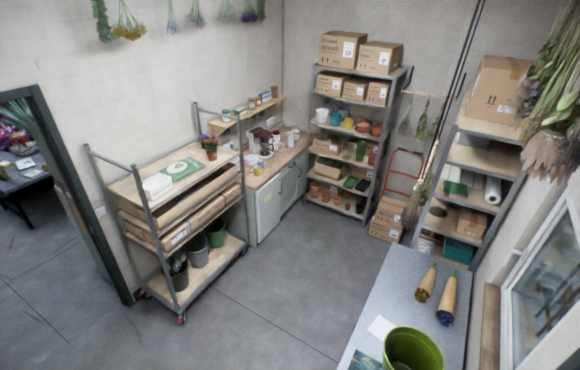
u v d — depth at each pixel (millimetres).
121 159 2409
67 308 2941
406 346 1708
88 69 2004
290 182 3927
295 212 4209
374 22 3189
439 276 2287
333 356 2609
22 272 3286
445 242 2623
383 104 3114
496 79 1898
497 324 1630
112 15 2030
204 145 2823
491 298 1764
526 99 1222
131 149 2459
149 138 2574
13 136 3987
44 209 4171
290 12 3606
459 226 2301
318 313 2943
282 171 3609
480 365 1455
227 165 2921
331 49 3137
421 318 1999
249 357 2591
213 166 2591
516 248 1670
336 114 3582
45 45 1768
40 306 2954
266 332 2776
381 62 2951
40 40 1741
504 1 2593
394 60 3008
